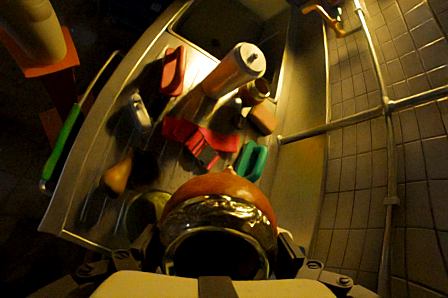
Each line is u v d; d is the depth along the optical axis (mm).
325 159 590
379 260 331
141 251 103
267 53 1070
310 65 827
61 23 1057
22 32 309
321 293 66
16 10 275
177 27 865
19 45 349
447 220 271
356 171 496
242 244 182
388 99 438
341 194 507
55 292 65
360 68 606
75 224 371
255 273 121
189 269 147
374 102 517
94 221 402
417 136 364
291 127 770
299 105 784
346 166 531
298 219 564
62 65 422
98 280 79
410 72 425
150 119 531
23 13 281
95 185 422
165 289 65
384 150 441
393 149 385
